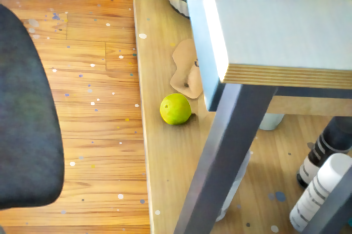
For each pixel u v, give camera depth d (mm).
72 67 1613
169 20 1435
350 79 504
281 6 540
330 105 662
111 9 1824
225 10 518
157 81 1277
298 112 666
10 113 889
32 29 1688
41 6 1767
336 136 1015
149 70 1297
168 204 1061
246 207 1091
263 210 1094
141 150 1459
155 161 1123
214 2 524
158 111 1216
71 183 1351
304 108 661
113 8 1829
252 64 475
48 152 862
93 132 1468
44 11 1754
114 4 1844
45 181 811
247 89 530
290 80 496
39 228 1256
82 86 1571
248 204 1096
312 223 625
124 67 1654
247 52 483
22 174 798
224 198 691
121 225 1300
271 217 1086
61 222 1276
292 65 483
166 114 1158
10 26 1023
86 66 1627
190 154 1153
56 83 1560
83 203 1320
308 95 554
